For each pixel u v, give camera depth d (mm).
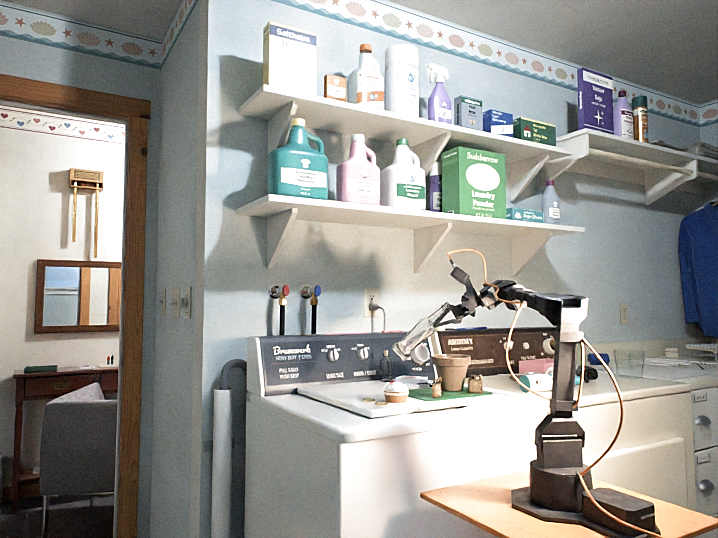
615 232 2951
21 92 2270
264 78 1770
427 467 1338
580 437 1188
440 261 2324
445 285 2330
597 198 2889
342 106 1825
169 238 2299
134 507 2399
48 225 3549
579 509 1114
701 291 3070
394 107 2012
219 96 1871
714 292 3025
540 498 1147
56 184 3585
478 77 2499
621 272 2957
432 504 1339
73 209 3591
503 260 2514
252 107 1830
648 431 1800
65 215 3601
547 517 1089
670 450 1801
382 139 2187
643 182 3073
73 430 2627
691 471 1910
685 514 1130
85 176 3615
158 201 2533
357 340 1877
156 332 2471
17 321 3432
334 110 1858
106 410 2658
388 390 1425
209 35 1866
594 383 1923
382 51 2232
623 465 1673
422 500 1325
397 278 2205
